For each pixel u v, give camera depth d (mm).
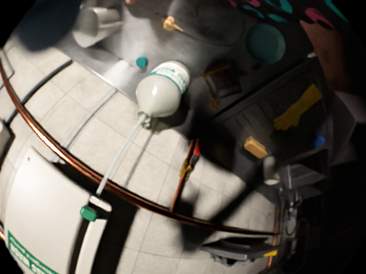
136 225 294
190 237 370
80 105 306
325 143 442
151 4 248
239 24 256
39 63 193
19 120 140
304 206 1187
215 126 642
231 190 591
